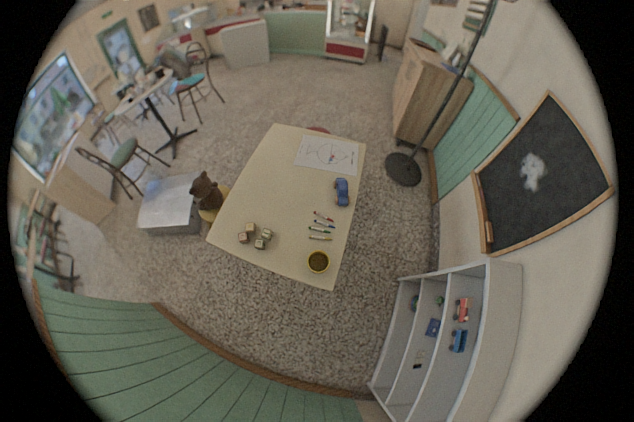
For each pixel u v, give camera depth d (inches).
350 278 39.60
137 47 77.81
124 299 30.36
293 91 77.08
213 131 63.51
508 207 18.67
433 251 41.23
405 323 30.88
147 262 37.80
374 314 35.21
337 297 37.45
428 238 44.12
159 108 78.67
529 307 8.58
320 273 22.45
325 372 28.32
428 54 36.79
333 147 33.60
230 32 72.78
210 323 32.55
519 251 14.34
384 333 32.72
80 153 21.06
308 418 14.27
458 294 19.39
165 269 37.71
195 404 9.47
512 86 16.31
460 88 32.59
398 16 104.95
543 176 11.17
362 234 44.91
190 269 38.67
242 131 62.84
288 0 116.89
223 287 37.38
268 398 17.70
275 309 35.76
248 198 28.11
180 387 11.11
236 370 23.49
